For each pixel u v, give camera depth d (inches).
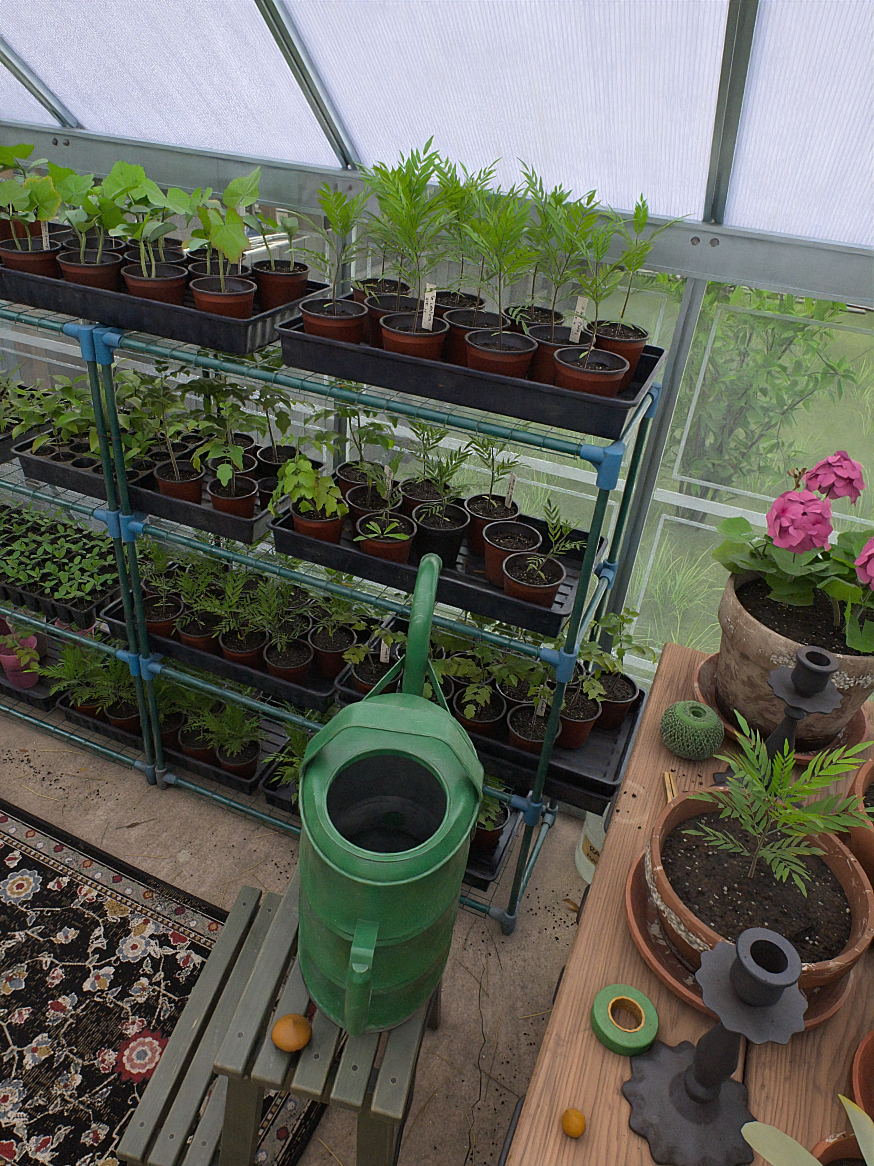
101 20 49.92
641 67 40.01
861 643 35.71
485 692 53.32
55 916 62.26
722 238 48.20
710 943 26.75
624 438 43.89
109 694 75.52
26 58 56.60
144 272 50.29
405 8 41.20
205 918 62.96
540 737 55.36
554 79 42.63
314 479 49.94
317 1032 37.45
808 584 37.65
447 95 46.47
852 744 39.45
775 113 40.11
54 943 60.46
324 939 35.33
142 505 58.85
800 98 38.75
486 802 61.87
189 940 61.46
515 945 63.55
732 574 40.19
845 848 30.14
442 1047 56.62
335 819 43.19
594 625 61.25
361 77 47.33
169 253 55.69
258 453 62.03
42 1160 48.99
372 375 46.43
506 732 59.91
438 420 44.82
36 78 58.37
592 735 60.57
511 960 62.47
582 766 57.83
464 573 55.83
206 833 70.02
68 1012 56.37
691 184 47.15
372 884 31.55
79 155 62.45
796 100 38.94
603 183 49.62
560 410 43.14
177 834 69.69
